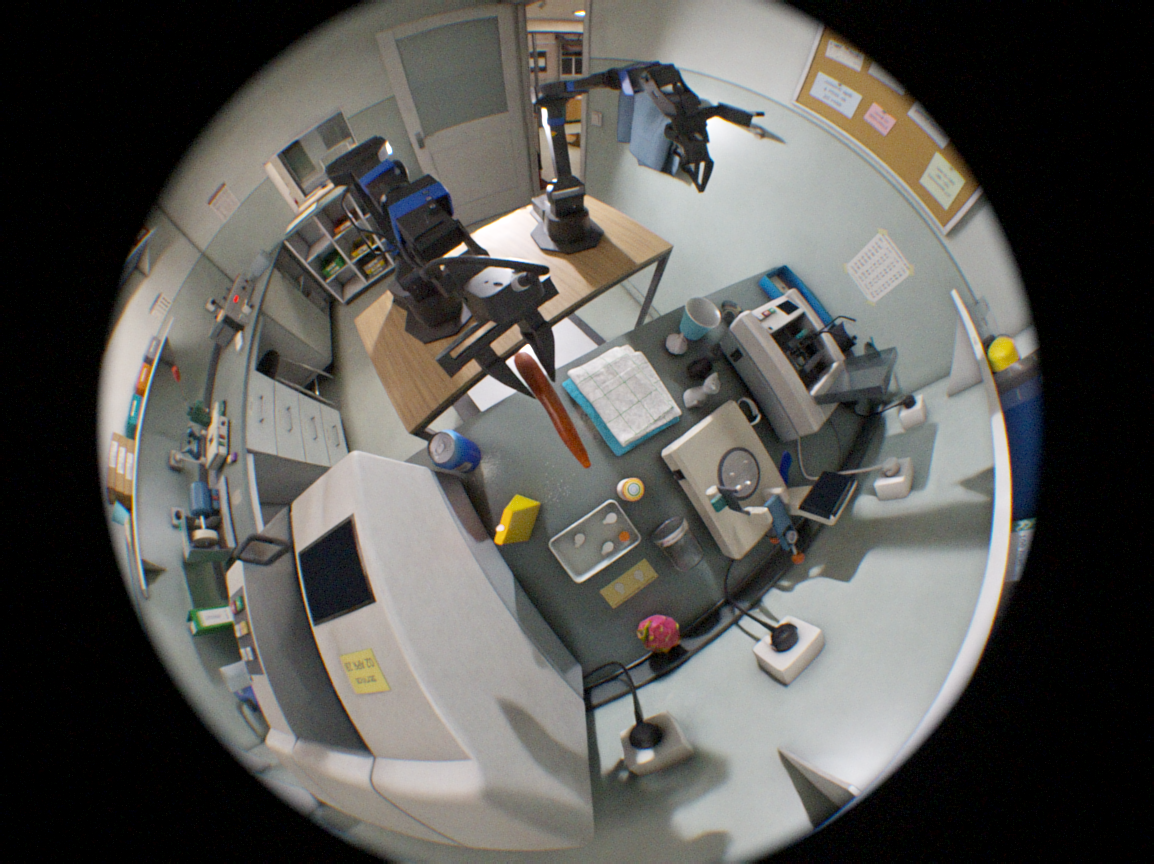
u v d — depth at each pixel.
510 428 0.531
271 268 0.812
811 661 0.166
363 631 0.133
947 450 0.154
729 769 0.085
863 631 0.133
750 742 0.110
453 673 0.147
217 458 0.431
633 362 0.548
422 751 0.078
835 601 0.225
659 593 0.446
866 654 0.100
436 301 0.496
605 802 0.095
